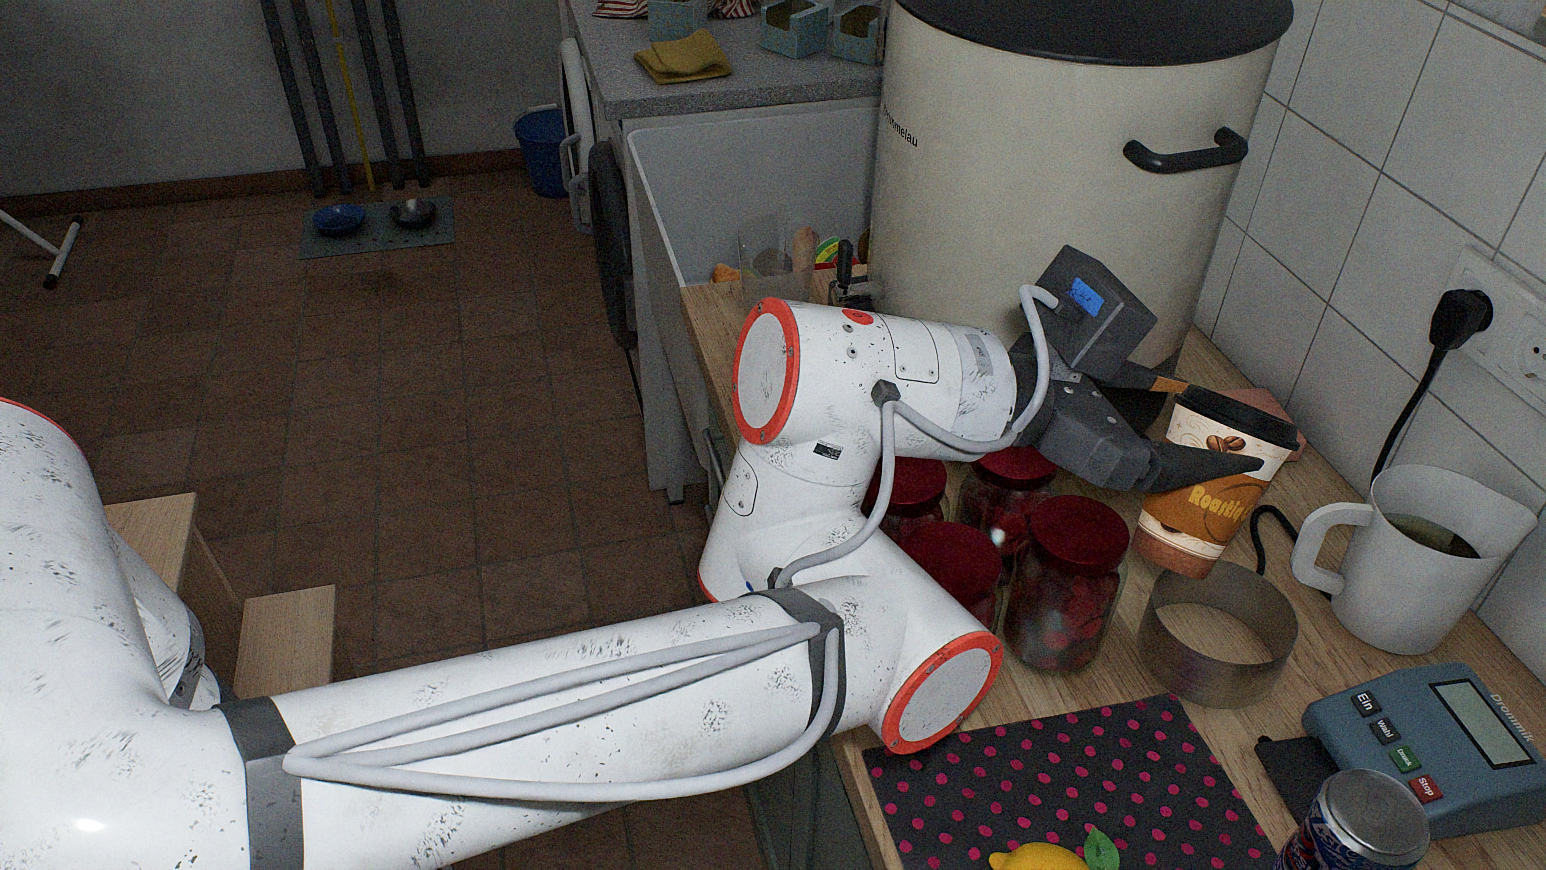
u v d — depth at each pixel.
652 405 2.311
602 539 2.345
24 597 0.366
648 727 0.448
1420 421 1.051
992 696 0.943
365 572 2.262
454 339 2.896
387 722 0.376
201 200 3.441
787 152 1.996
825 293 1.424
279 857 0.355
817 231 2.107
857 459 0.596
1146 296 1.041
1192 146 0.946
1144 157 0.902
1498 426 0.966
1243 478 0.708
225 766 0.356
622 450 2.568
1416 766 0.838
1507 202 0.924
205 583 1.797
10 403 0.456
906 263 1.097
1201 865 0.827
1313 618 1.016
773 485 0.602
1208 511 0.717
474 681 0.420
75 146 3.260
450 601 2.206
